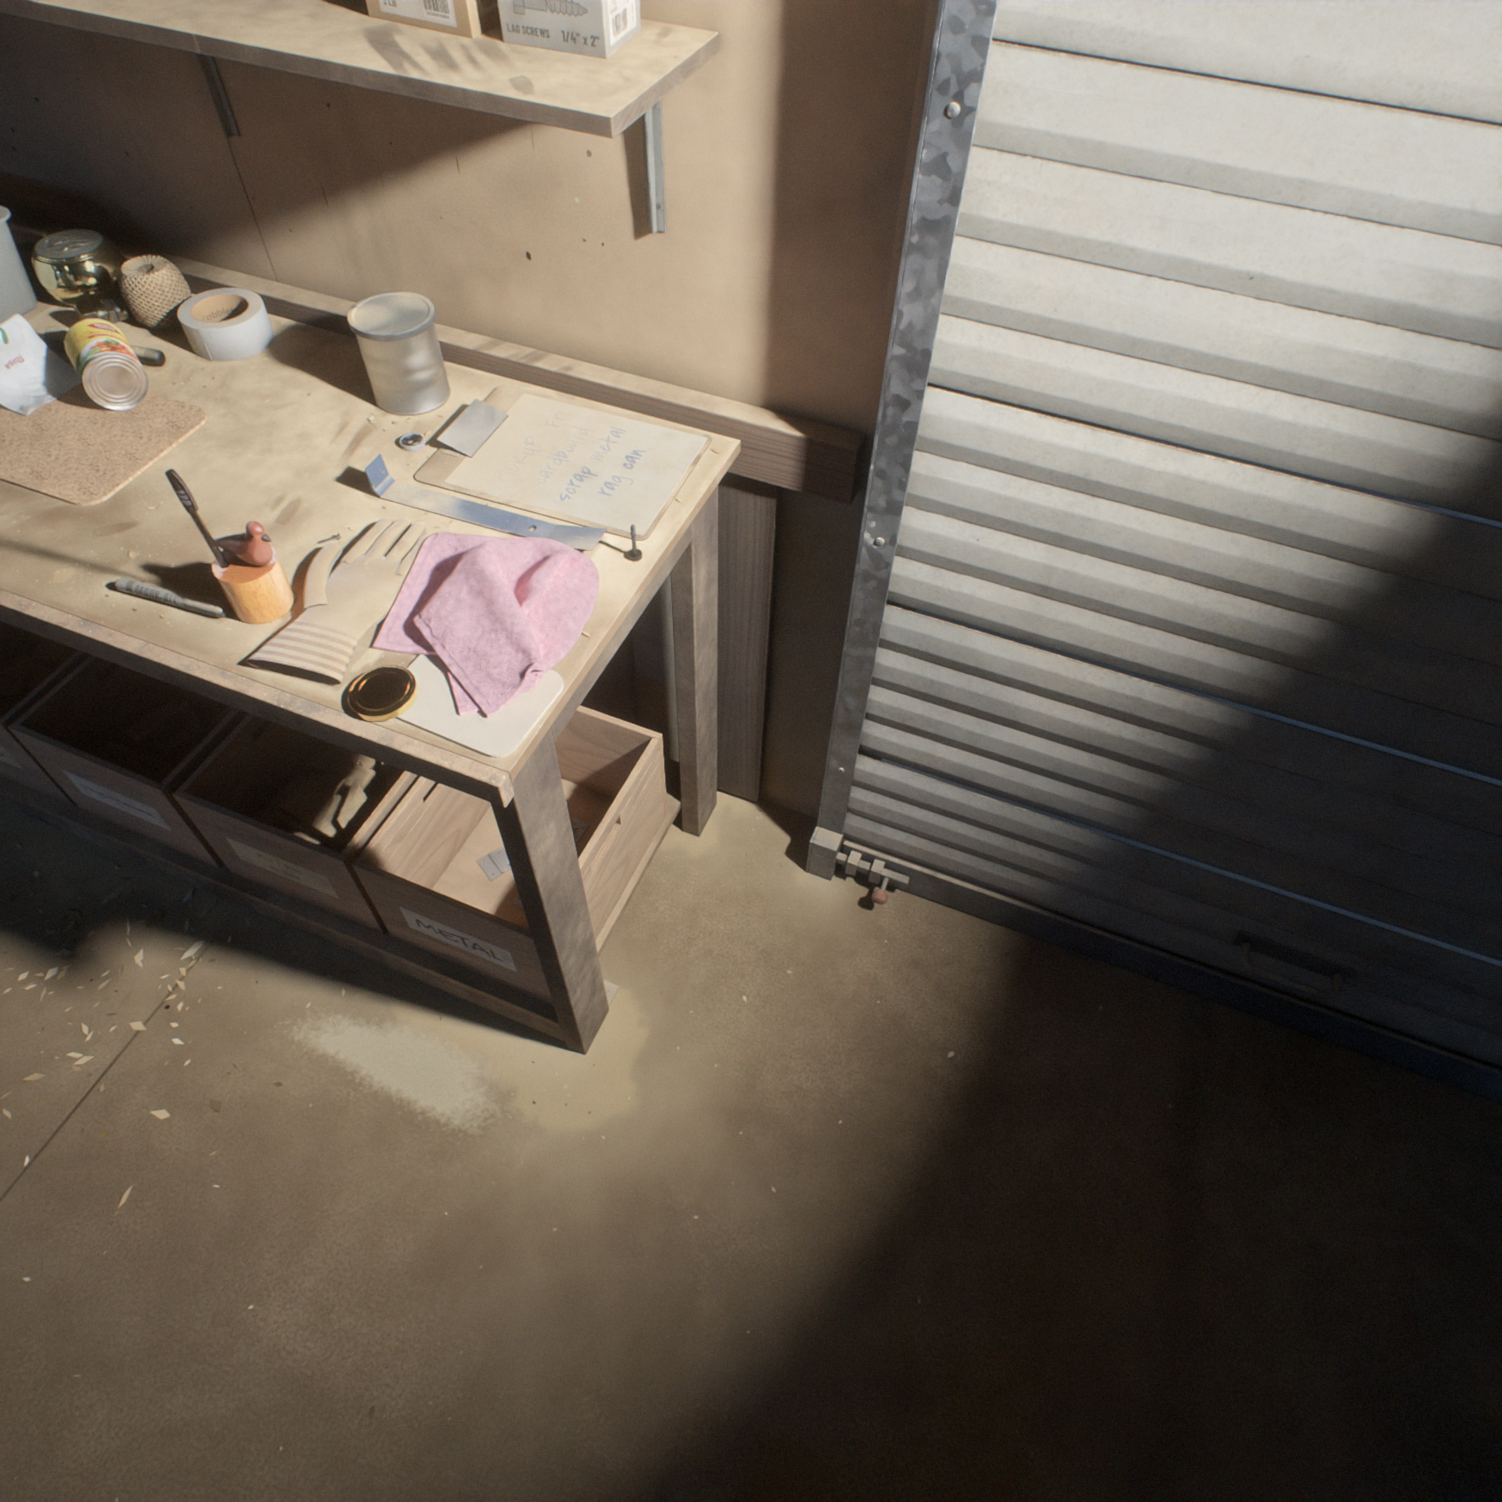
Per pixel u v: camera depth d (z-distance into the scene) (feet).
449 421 4.341
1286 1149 5.306
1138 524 3.813
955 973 5.874
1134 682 4.368
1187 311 3.213
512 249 4.203
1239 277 3.089
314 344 4.685
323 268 4.669
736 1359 4.642
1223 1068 5.568
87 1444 4.373
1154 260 3.145
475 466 4.135
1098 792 4.976
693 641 4.968
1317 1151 5.304
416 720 3.295
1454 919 4.674
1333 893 4.843
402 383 4.235
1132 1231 5.033
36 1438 4.380
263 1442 4.396
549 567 3.531
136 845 5.866
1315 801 4.452
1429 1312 4.848
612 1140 5.231
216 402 4.378
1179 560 3.853
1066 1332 4.749
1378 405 3.216
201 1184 5.040
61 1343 4.601
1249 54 2.708
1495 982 4.823
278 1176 5.073
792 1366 4.631
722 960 5.882
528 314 4.419
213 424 4.279
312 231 4.534
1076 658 7.490
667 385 4.389
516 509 3.991
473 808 5.879
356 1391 4.521
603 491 4.059
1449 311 2.938
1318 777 4.364
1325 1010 5.480
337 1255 4.860
